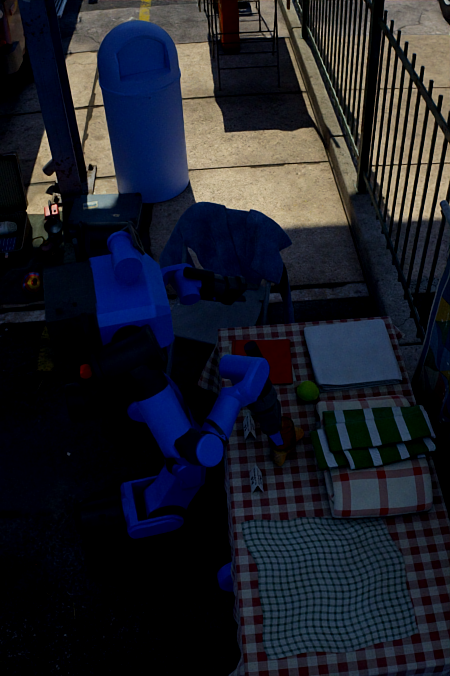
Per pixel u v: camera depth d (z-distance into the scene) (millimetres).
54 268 1726
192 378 3254
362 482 1898
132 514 2399
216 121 4860
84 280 1691
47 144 4733
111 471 2914
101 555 2452
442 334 2148
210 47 5747
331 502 1952
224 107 4999
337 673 1630
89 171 4435
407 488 1895
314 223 4027
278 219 4060
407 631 1696
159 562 2446
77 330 1638
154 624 2451
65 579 2576
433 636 1683
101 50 3608
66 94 4015
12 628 2435
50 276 1705
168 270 2142
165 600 2516
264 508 1963
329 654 1665
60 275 1707
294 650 1675
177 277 2142
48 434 3050
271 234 2799
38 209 4205
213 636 2417
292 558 1853
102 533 2394
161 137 3894
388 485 1899
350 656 1659
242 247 2937
